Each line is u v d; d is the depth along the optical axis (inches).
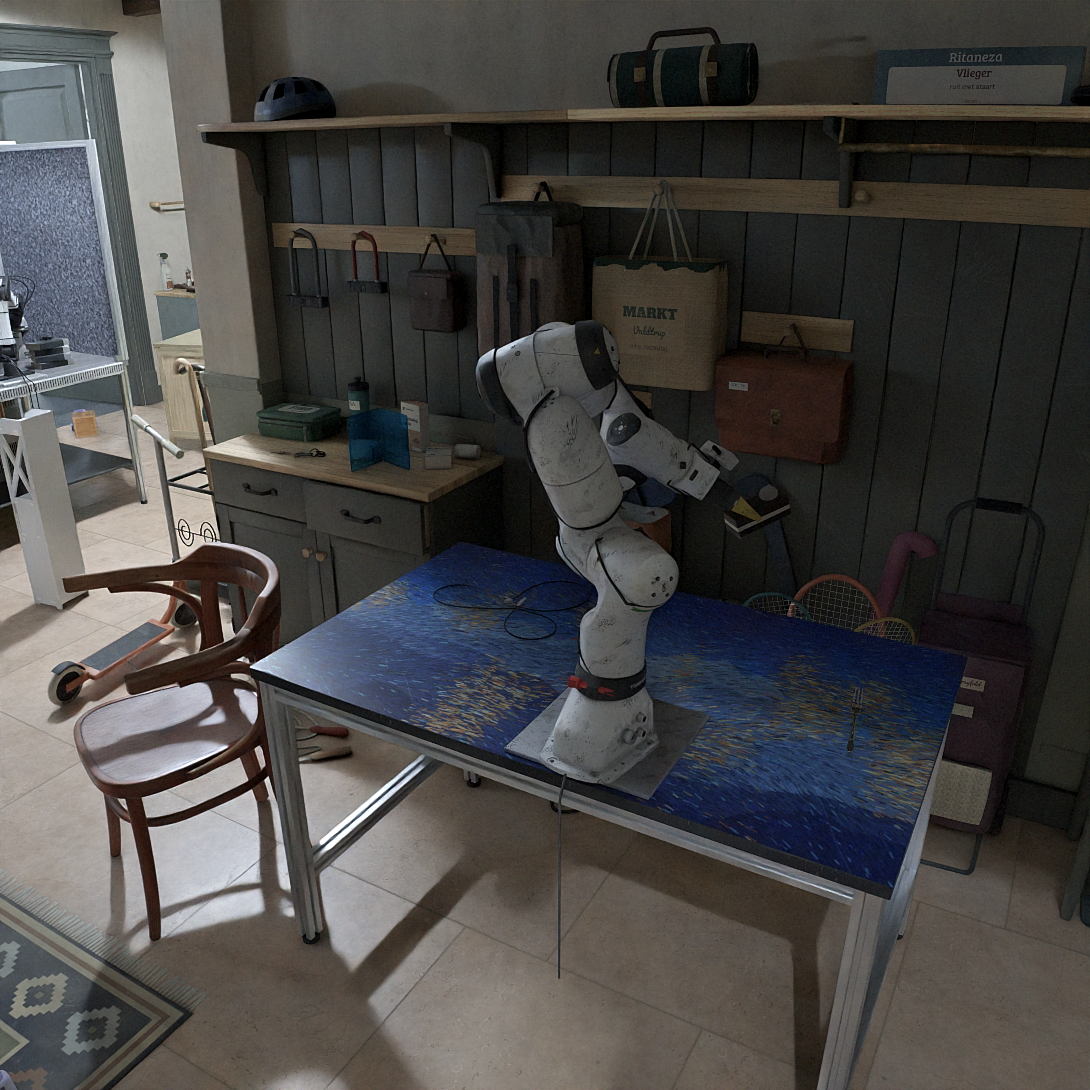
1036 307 83.67
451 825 101.65
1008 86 75.13
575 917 89.19
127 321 261.33
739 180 92.72
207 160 121.01
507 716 68.21
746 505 70.17
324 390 130.06
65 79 238.05
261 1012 78.98
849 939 55.02
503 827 101.32
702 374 97.13
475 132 99.69
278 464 116.23
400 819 102.59
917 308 88.83
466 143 106.28
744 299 96.87
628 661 61.37
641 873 94.63
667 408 105.48
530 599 85.79
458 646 77.81
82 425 240.43
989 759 88.04
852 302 91.63
